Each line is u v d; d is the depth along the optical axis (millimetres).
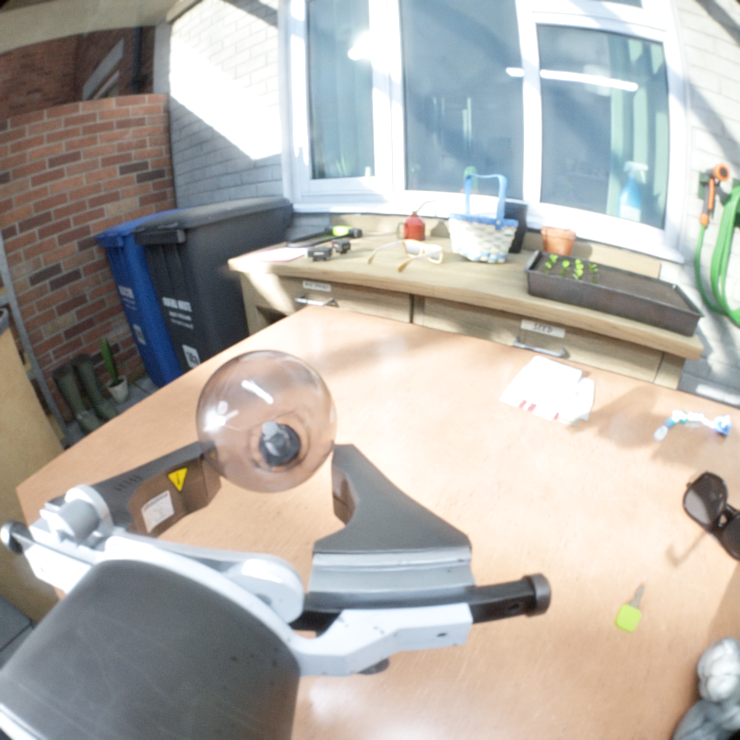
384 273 806
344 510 136
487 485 363
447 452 412
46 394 1216
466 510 337
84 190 1367
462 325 762
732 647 97
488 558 285
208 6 1111
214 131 1523
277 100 1271
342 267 865
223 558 63
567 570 260
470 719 158
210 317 1231
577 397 481
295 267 912
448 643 68
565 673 175
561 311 618
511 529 310
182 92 1495
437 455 409
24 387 619
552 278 617
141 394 1879
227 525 323
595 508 315
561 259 789
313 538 314
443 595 74
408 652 214
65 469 365
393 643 66
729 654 95
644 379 583
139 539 64
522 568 271
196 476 140
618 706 132
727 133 510
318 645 60
